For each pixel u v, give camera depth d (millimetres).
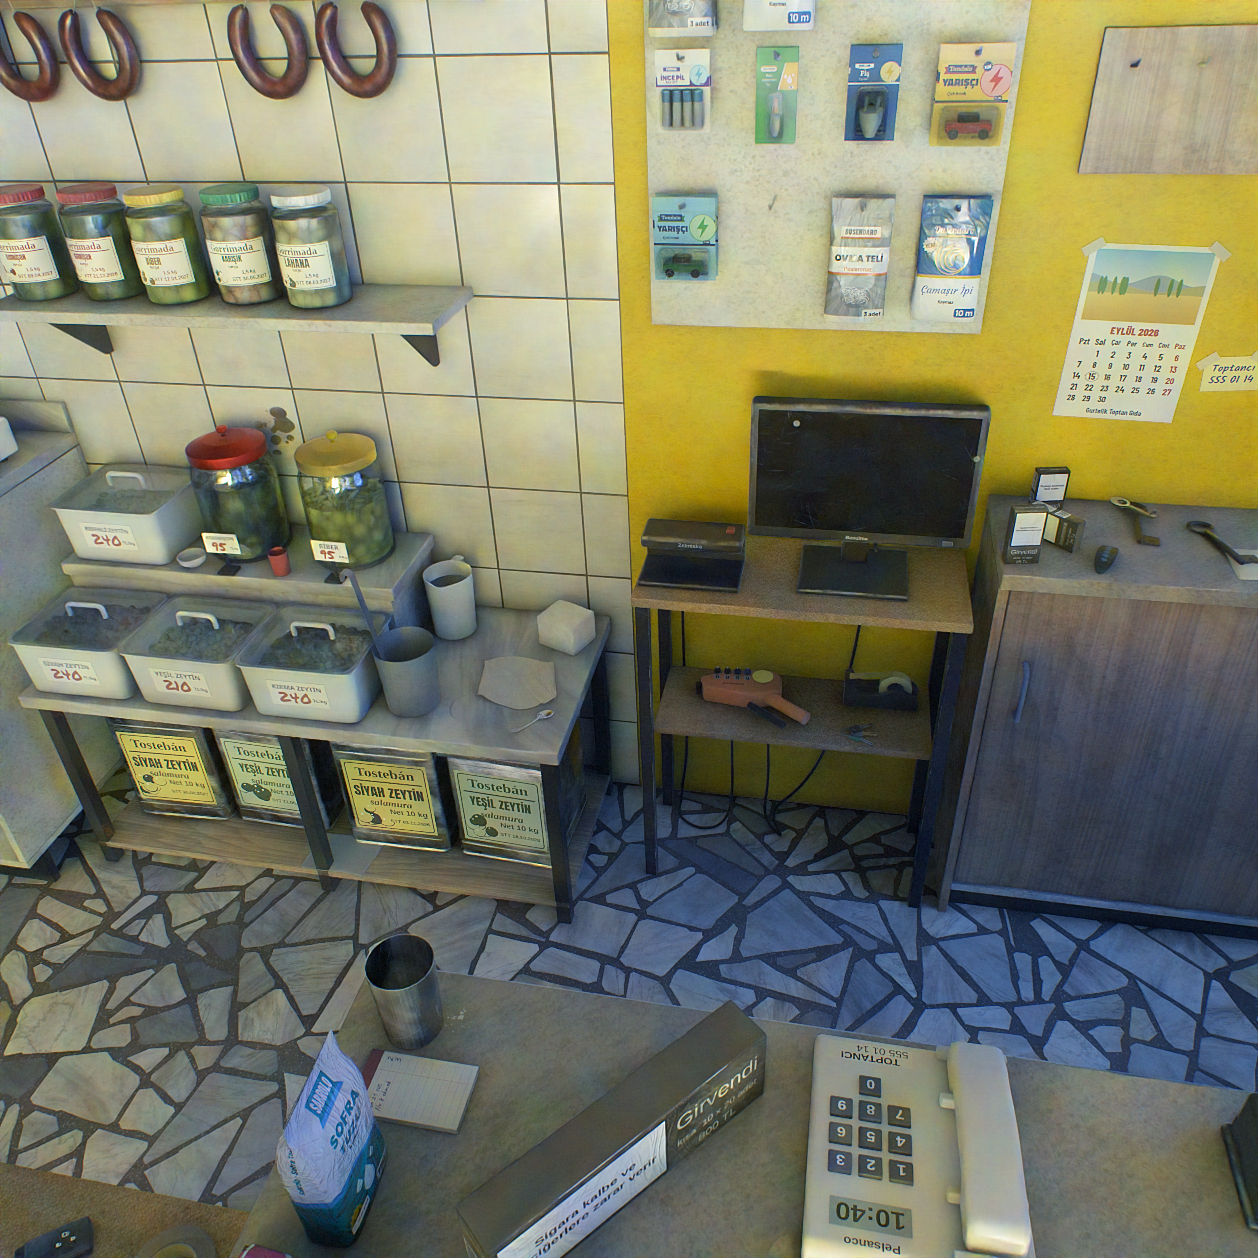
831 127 1683
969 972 2106
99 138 1943
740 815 2495
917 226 1740
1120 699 1859
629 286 1904
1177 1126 906
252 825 2430
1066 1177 873
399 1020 965
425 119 1809
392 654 2078
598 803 2449
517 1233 769
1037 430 1904
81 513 2169
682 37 1654
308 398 2164
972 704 1971
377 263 1972
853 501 1873
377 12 1685
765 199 1764
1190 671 1800
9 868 2402
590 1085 957
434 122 1809
